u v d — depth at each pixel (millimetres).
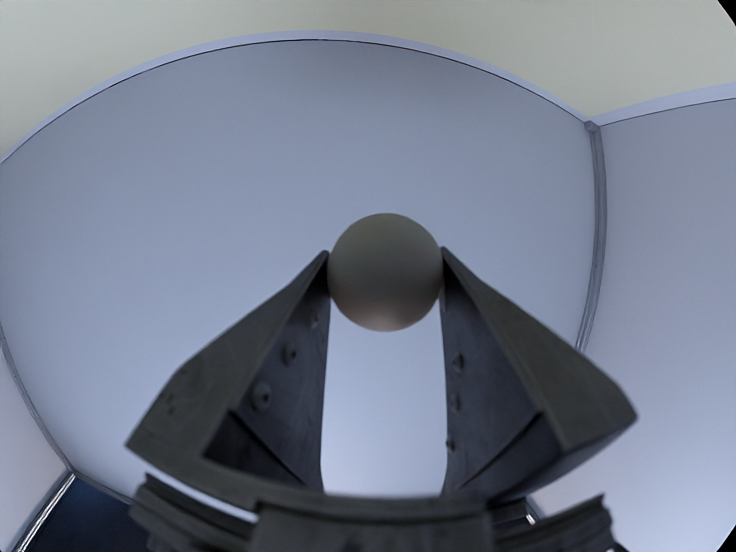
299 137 222
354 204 244
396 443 321
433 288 68
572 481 269
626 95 140
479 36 164
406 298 64
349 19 163
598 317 318
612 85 140
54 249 176
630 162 212
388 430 312
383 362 285
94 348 218
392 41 200
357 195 243
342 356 276
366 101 223
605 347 292
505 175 263
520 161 263
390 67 217
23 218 140
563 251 303
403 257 62
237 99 200
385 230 66
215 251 231
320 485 71
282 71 201
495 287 291
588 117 245
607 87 150
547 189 278
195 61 176
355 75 214
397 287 63
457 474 55
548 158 269
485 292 56
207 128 202
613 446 210
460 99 235
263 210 231
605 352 290
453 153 248
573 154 275
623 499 128
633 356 225
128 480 273
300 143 223
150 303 227
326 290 86
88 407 229
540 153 265
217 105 197
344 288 68
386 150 238
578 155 277
